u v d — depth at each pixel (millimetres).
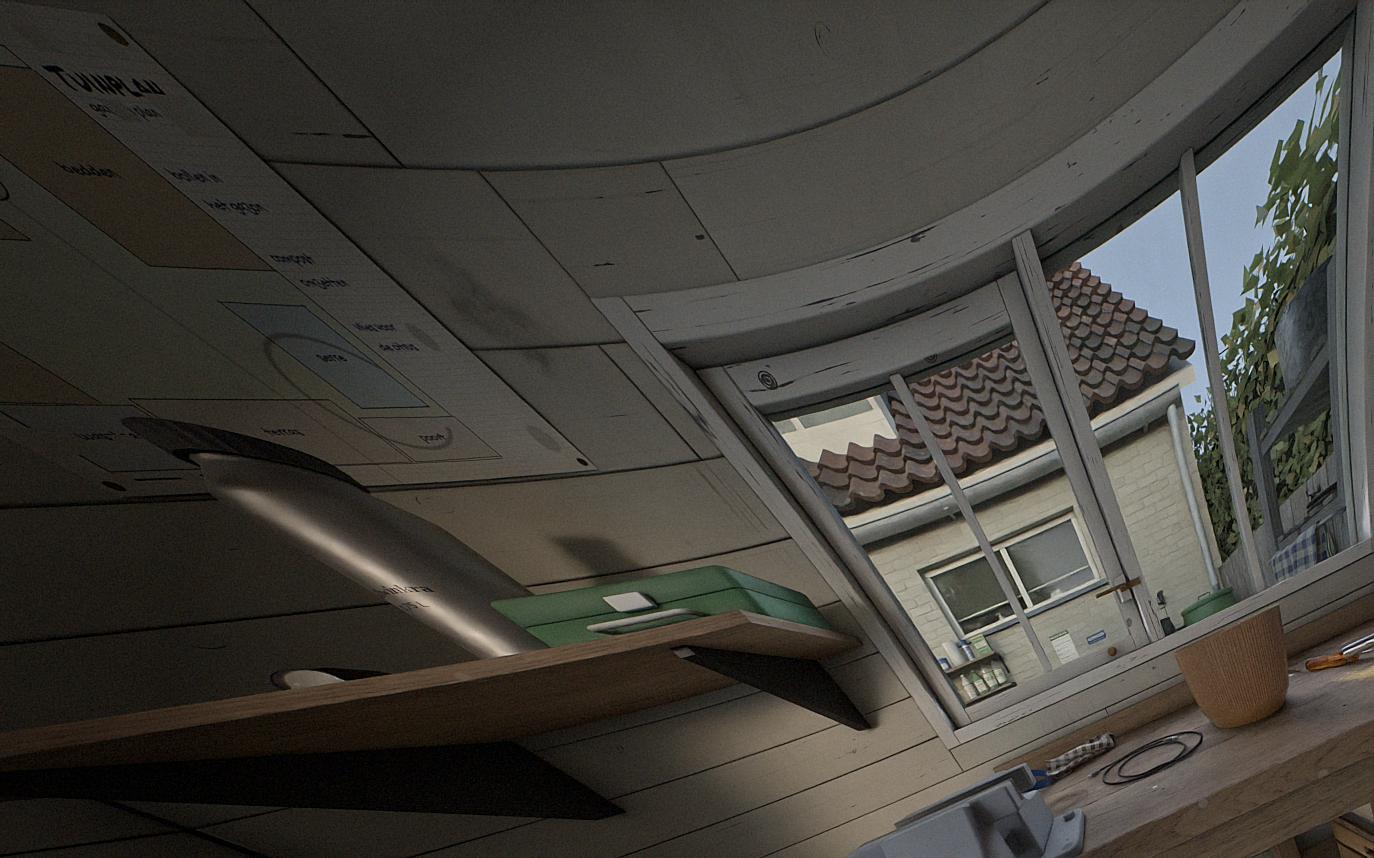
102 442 702
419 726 679
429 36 647
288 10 642
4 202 662
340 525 608
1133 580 861
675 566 761
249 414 699
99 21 641
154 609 742
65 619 742
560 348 696
